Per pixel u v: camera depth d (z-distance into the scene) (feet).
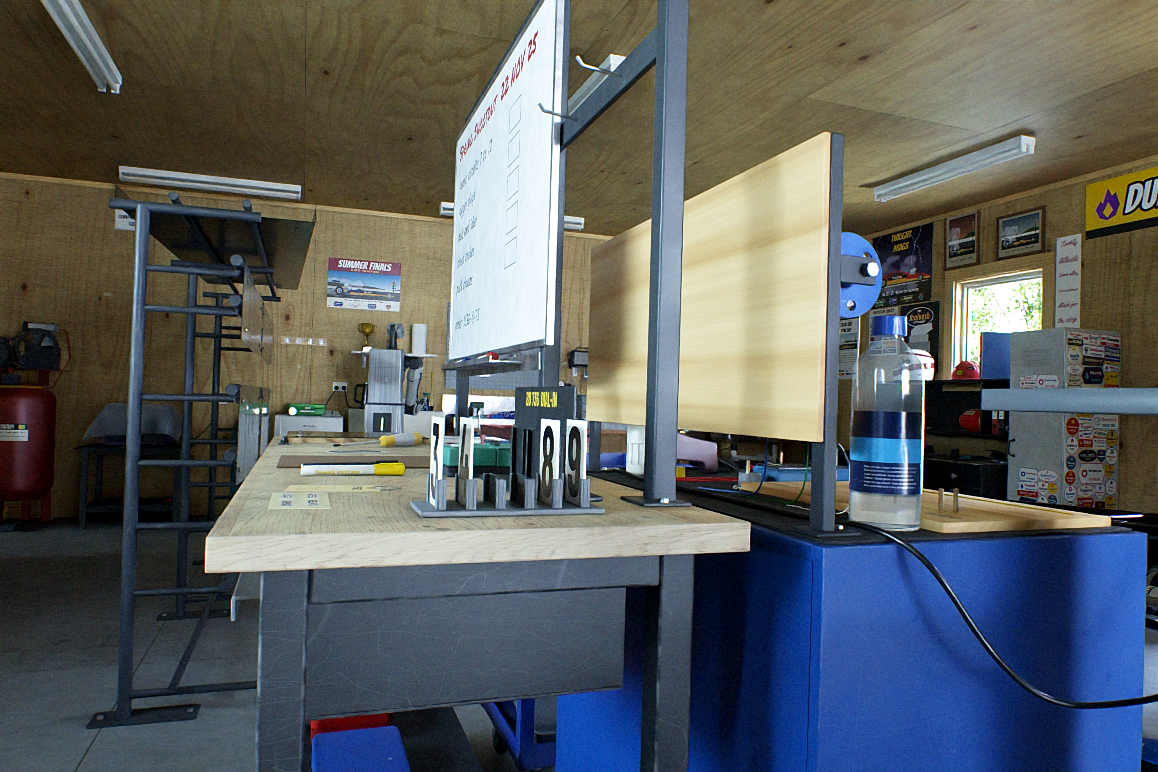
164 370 20.315
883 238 22.610
